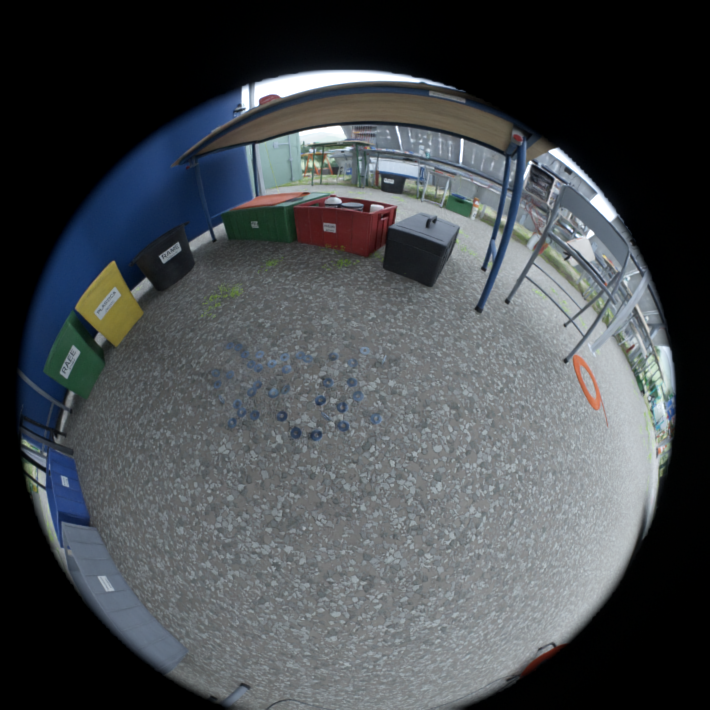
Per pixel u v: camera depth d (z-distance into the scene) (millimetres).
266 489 393
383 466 418
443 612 258
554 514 327
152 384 498
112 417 439
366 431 450
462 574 302
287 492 392
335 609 279
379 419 460
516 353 561
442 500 384
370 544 349
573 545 250
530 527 327
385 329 575
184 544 314
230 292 672
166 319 635
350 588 305
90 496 283
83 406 448
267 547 339
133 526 298
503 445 431
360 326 578
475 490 388
